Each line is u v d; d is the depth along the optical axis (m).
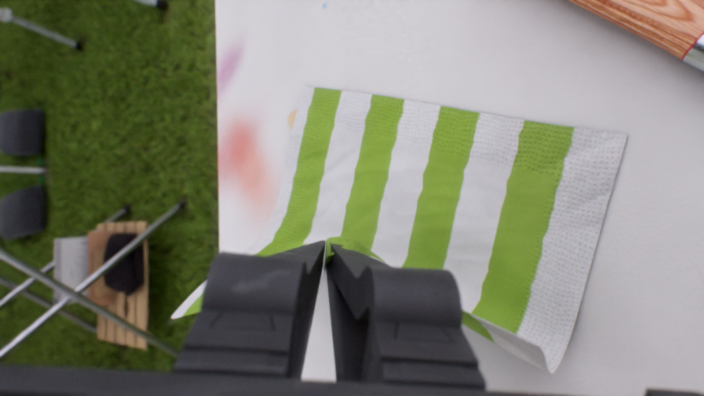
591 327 0.189
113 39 1.910
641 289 0.179
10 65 2.488
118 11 1.896
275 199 0.294
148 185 1.726
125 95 1.815
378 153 0.248
